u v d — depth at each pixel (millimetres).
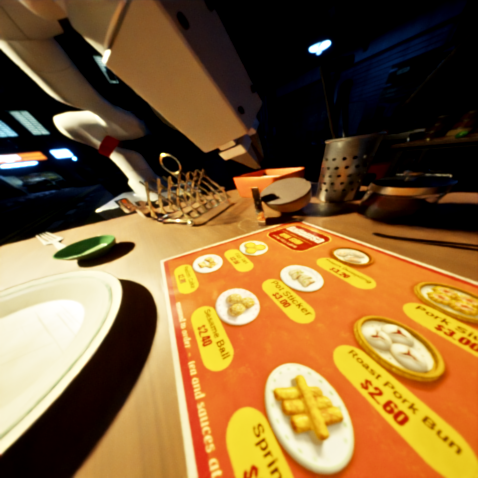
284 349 87
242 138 136
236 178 357
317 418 64
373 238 170
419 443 56
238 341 94
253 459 57
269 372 79
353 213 233
